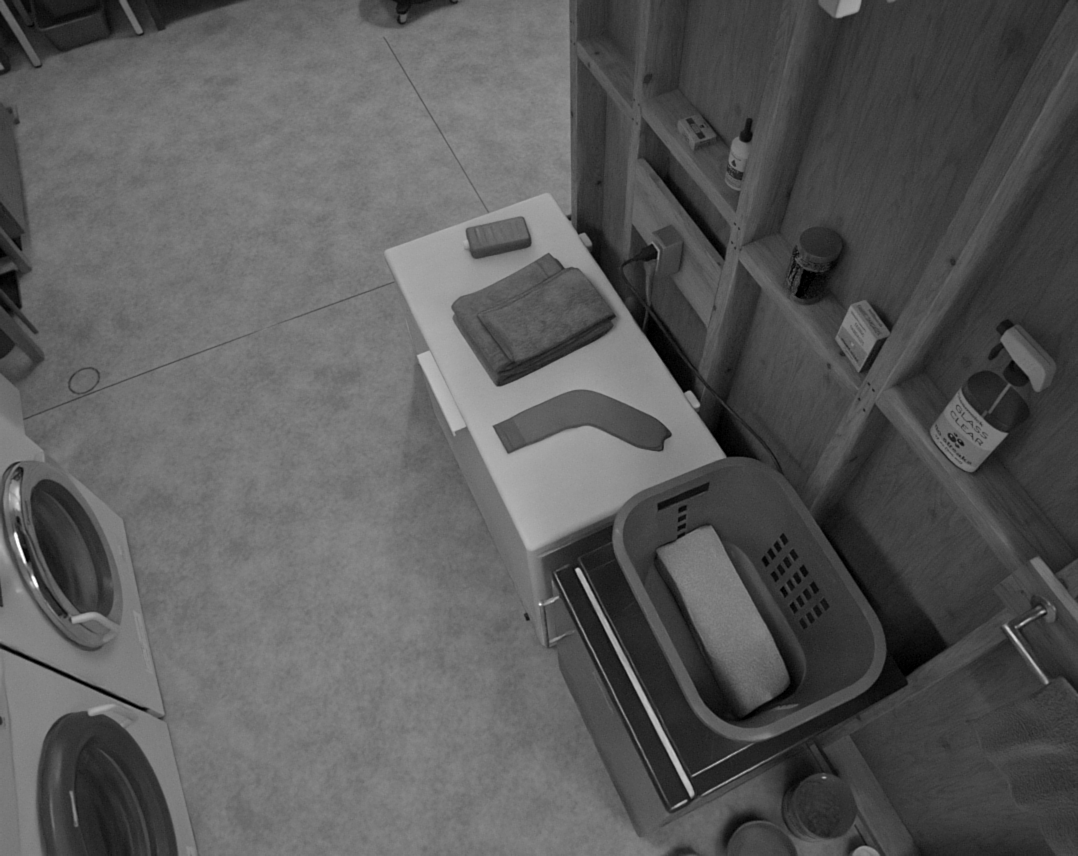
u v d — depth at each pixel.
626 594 1.614
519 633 2.430
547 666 2.377
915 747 1.868
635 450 1.783
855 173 1.293
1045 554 1.155
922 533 1.511
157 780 1.962
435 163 3.508
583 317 1.911
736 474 1.508
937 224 1.168
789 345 1.698
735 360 1.933
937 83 1.063
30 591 1.857
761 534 1.571
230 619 2.482
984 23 0.956
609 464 1.767
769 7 1.327
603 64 1.843
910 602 1.646
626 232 2.061
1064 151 0.924
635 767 1.577
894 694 1.673
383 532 2.615
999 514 1.190
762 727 1.252
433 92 3.756
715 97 1.592
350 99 3.750
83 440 2.834
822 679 1.436
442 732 2.291
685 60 1.643
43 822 1.506
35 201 3.479
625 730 1.501
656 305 2.303
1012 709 1.110
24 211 3.450
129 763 1.901
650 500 1.470
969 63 1.001
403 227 3.318
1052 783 1.087
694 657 1.541
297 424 2.840
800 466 1.866
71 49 4.057
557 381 1.885
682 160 1.636
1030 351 1.027
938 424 1.228
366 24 4.052
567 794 2.197
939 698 1.680
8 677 1.603
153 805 1.918
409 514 2.645
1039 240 1.009
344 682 2.372
